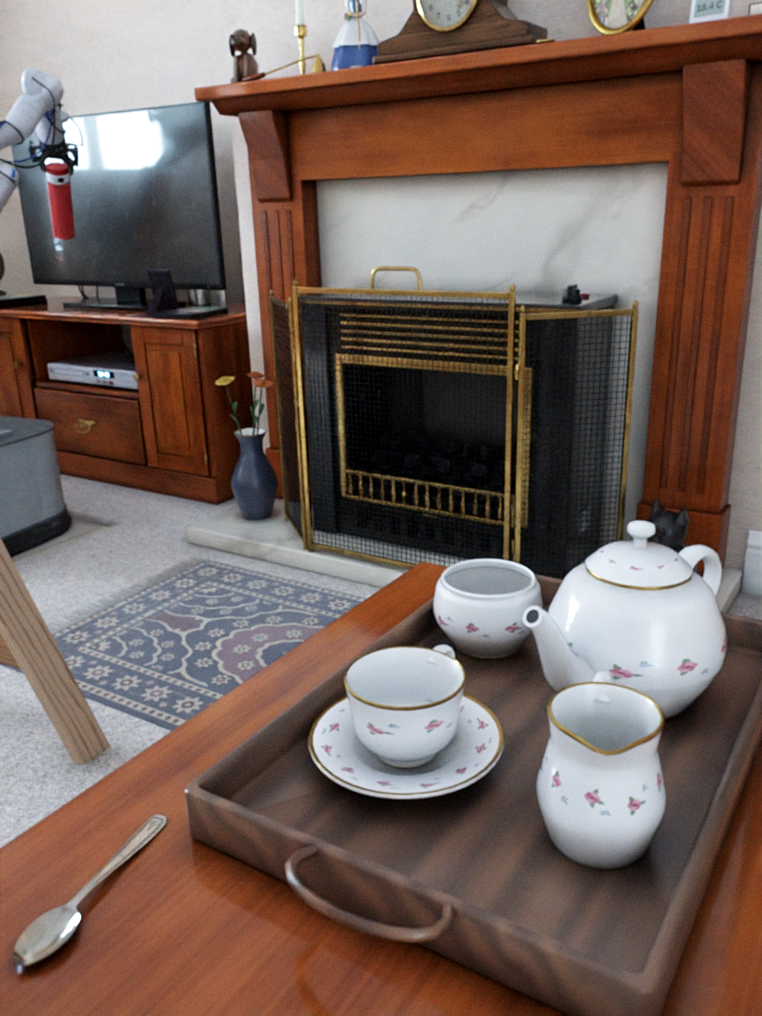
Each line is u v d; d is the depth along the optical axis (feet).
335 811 1.938
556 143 6.029
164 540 7.844
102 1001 1.524
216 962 1.595
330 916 1.517
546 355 5.616
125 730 4.960
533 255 6.576
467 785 1.916
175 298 8.810
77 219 9.573
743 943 1.606
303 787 2.021
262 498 7.689
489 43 5.845
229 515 7.948
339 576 6.906
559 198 6.347
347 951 1.610
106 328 10.493
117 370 9.143
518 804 1.944
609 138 5.836
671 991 1.513
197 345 8.273
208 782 1.906
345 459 7.108
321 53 7.079
